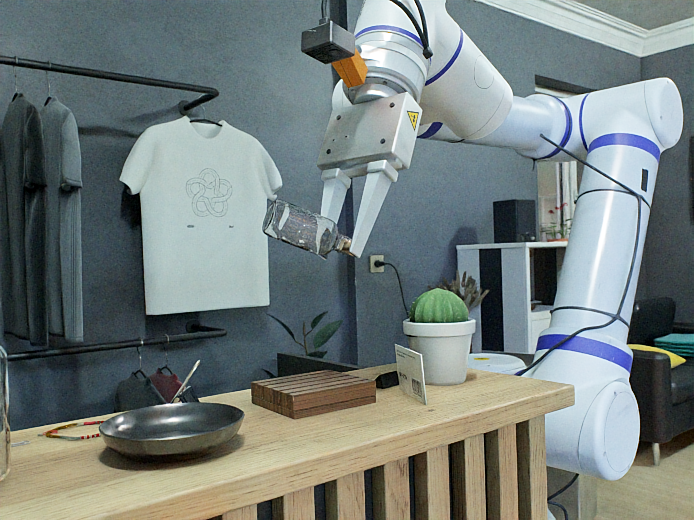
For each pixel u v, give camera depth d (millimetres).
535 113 1186
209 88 2238
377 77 707
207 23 2563
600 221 1121
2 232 1995
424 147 3331
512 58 3807
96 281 2281
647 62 4740
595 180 1165
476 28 3603
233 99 2633
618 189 1133
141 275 2383
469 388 739
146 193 2215
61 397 2203
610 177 1125
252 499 473
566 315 1084
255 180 2464
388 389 748
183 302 2279
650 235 4763
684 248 4573
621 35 4516
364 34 730
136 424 570
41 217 1709
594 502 2702
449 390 732
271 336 2735
